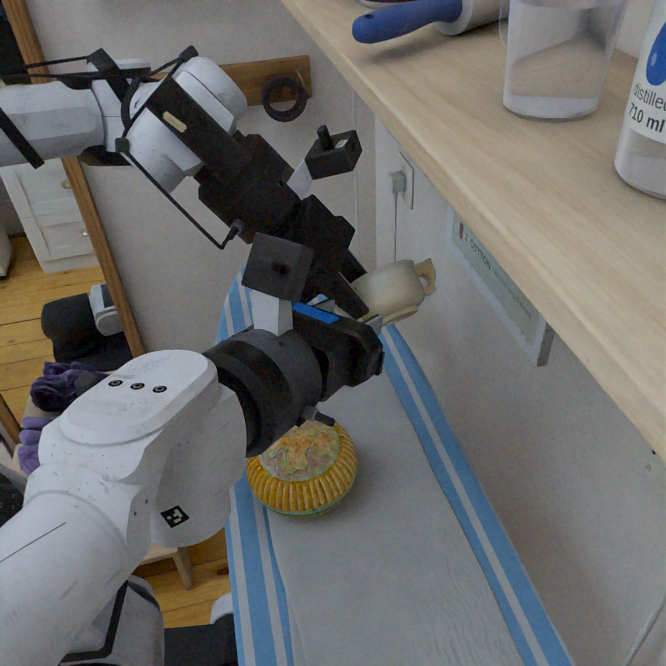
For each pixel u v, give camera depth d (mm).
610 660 704
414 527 759
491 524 759
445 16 529
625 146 302
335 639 658
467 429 1052
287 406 431
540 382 746
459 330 998
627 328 223
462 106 411
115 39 1057
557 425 724
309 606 687
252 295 447
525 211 295
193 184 1257
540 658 634
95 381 355
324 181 1322
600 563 685
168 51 1089
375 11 488
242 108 558
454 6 528
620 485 615
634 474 587
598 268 254
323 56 1156
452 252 917
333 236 611
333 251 599
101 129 740
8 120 660
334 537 754
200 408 357
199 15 1064
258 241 440
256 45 1116
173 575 1660
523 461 842
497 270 785
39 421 1463
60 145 717
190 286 1412
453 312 1010
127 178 1217
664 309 230
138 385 351
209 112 536
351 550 739
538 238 275
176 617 1569
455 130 379
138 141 532
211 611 1438
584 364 233
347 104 1226
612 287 243
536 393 763
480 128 379
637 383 203
